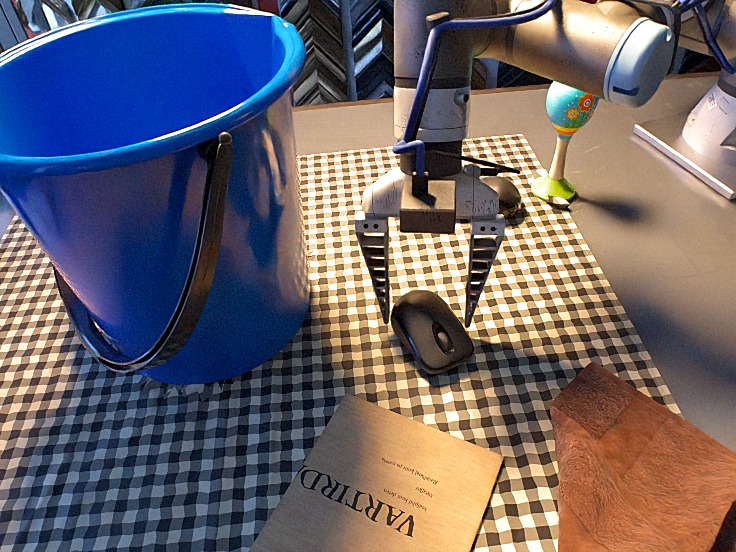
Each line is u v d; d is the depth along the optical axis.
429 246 0.637
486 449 0.450
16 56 0.442
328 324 0.561
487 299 0.574
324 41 1.975
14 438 0.483
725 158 0.703
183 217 0.372
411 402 0.491
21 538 0.418
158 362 0.410
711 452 0.435
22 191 0.349
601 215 0.664
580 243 0.628
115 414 0.497
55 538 0.417
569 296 0.570
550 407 0.469
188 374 0.500
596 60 0.393
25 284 0.630
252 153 0.382
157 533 0.418
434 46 0.387
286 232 0.465
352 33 1.936
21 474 0.457
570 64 0.410
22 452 0.473
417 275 0.605
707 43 0.651
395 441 0.460
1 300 0.613
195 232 0.386
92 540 0.415
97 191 0.339
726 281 0.575
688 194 0.685
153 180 0.344
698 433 0.448
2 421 0.496
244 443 0.470
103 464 0.461
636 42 0.374
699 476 0.417
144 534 0.417
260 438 0.472
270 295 0.481
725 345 0.516
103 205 0.348
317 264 0.626
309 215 0.691
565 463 0.424
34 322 0.585
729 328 0.530
